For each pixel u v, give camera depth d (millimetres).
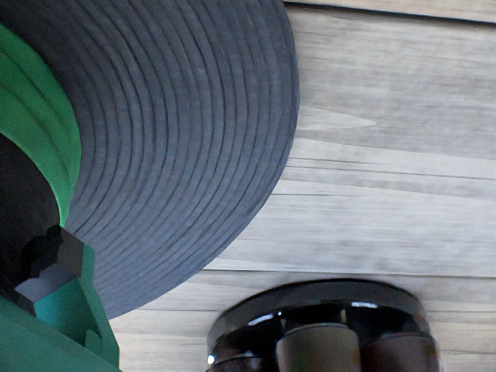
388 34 255
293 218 343
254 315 391
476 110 291
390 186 328
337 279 395
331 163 312
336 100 280
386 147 306
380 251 373
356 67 267
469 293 420
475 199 342
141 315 410
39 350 160
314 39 254
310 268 382
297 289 388
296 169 313
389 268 388
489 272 401
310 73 267
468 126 299
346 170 316
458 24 258
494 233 368
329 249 368
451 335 465
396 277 400
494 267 397
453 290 415
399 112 289
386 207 342
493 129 302
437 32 257
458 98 285
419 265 388
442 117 293
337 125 292
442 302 426
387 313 395
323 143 300
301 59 261
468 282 409
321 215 343
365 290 389
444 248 376
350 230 355
